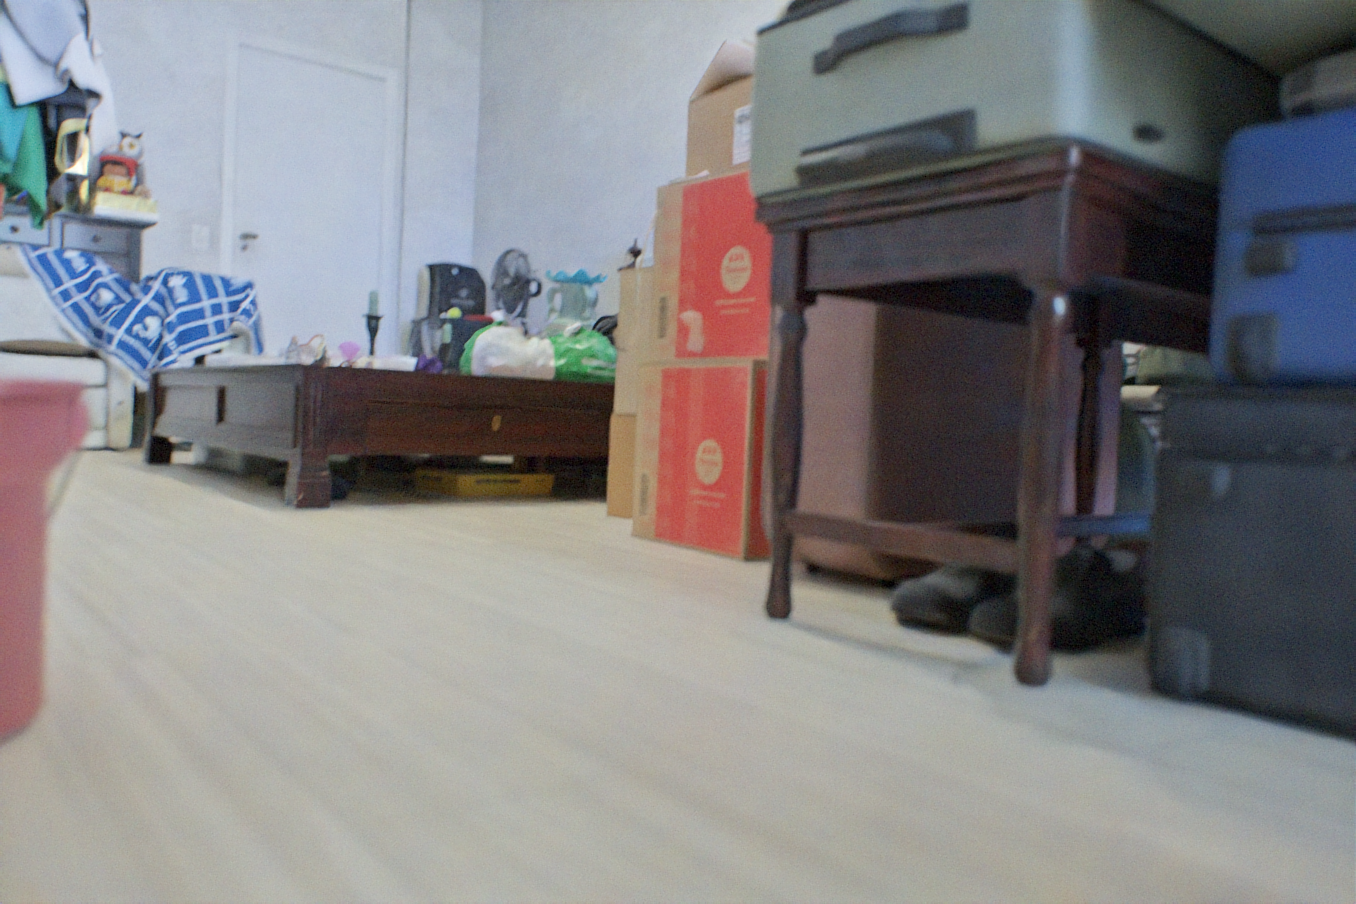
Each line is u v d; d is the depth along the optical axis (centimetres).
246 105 542.1
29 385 68.8
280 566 152.2
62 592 125.8
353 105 577.8
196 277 422.6
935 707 91.7
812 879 56.3
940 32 103.6
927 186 107.2
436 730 79.1
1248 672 91.9
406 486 306.8
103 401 410.4
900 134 107.2
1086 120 94.5
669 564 171.6
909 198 110.1
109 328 410.1
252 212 546.6
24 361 391.5
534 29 568.4
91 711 80.0
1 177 198.2
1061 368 99.0
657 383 201.5
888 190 111.3
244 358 294.0
